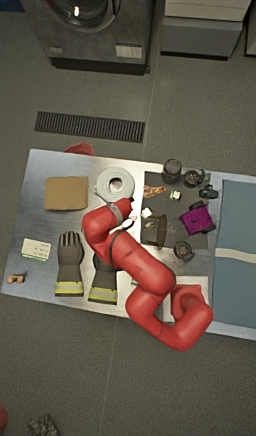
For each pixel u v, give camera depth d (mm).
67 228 1061
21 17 2258
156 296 618
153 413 1737
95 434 1749
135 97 2061
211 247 1002
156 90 2054
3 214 2022
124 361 1800
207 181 1037
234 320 954
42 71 2164
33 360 1852
